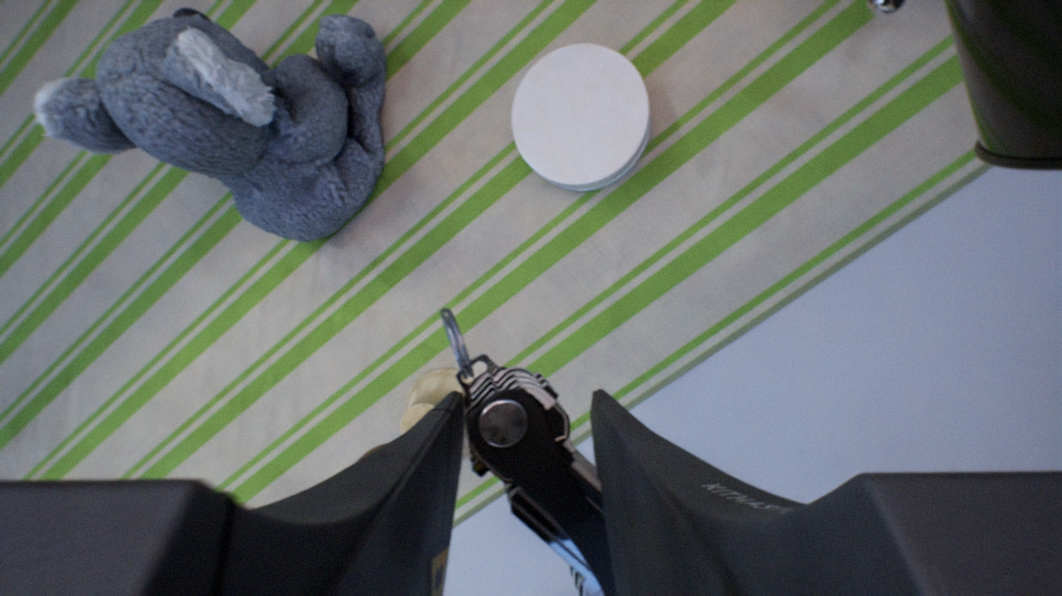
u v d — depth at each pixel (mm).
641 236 442
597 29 440
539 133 417
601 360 456
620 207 444
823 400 418
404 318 496
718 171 425
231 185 438
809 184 410
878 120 397
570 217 454
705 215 429
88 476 597
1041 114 99
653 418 449
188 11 374
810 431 422
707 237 430
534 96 416
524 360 471
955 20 114
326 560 58
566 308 460
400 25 479
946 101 386
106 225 570
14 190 596
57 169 580
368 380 508
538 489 131
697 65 424
